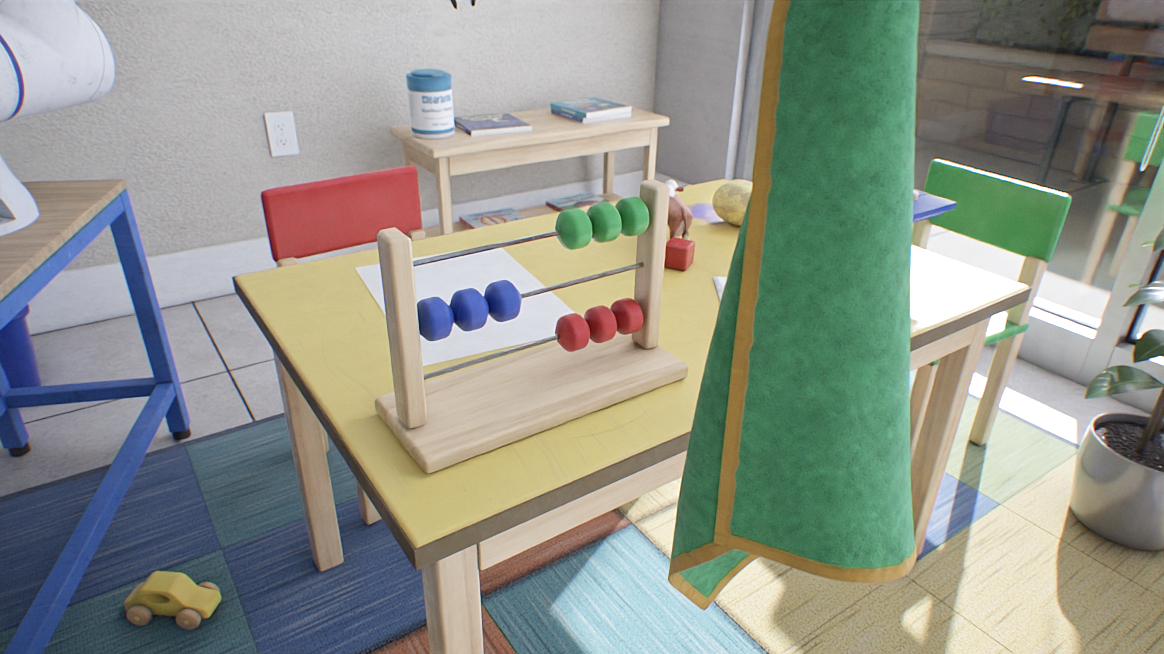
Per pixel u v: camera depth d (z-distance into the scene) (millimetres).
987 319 1057
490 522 603
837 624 1134
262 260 2125
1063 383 1787
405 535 581
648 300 781
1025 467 1488
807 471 349
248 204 2058
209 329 1917
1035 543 1300
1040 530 1329
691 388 777
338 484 1388
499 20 2266
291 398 1048
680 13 2505
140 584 1126
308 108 2050
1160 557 1281
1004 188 1395
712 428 369
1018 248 1397
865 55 286
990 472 1470
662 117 2344
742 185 1186
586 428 709
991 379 1487
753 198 322
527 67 2380
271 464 1435
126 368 1741
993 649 1104
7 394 1397
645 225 728
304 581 1182
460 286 985
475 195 2452
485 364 775
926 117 3934
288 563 1214
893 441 344
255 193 2057
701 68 2486
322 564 1192
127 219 1294
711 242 1153
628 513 1337
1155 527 1254
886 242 311
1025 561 1262
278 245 1268
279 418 1572
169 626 1103
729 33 2350
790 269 323
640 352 805
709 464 375
